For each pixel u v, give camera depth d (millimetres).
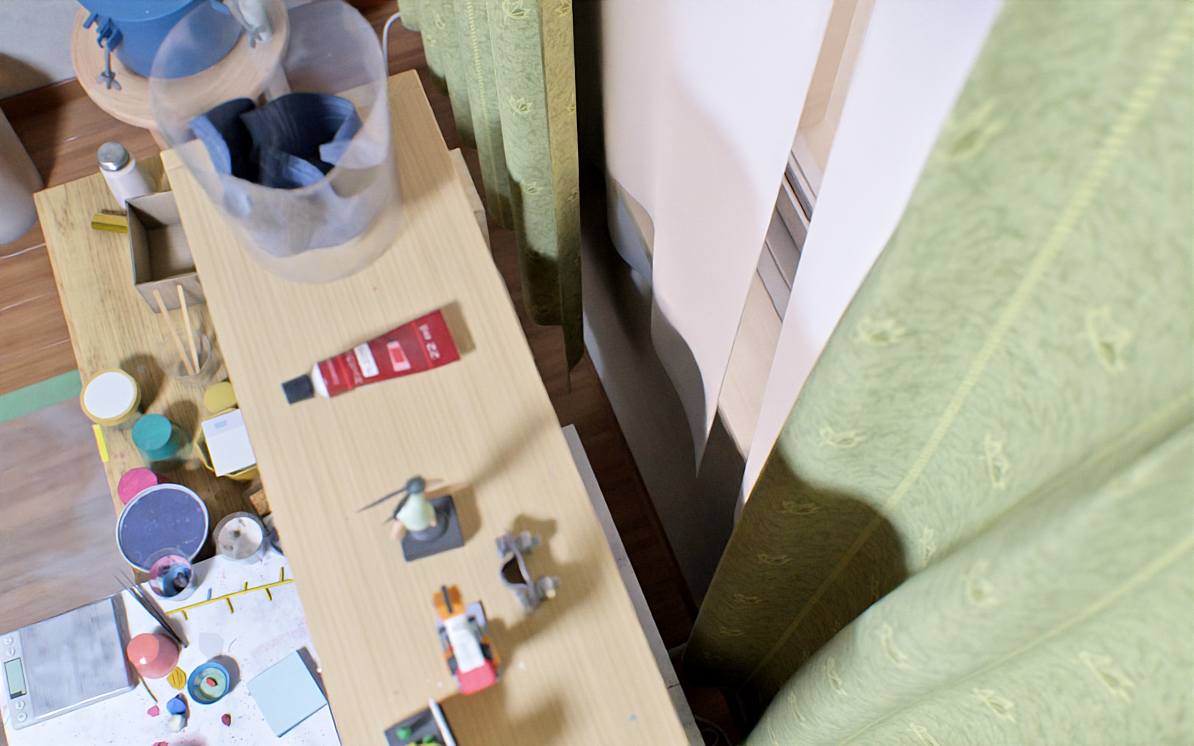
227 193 652
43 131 2493
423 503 646
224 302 755
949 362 618
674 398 1646
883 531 882
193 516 1544
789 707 1016
